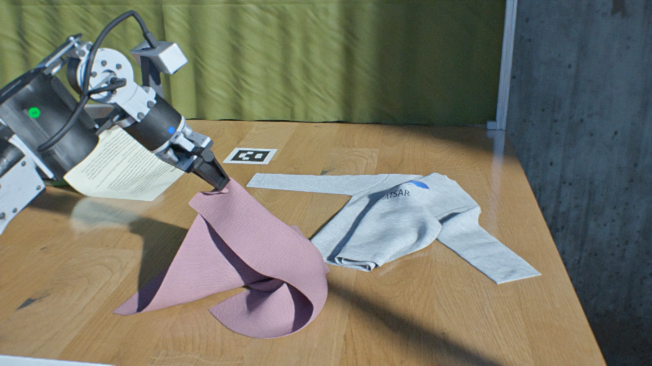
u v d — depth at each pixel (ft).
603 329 5.406
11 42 4.928
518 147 4.910
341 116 4.780
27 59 4.945
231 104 4.844
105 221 3.164
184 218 3.181
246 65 4.677
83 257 2.811
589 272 5.224
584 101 4.707
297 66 4.643
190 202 2.521
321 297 2.342
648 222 4.990
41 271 2.699
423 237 2.851
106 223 3.142
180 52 2.146
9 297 2.506
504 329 2.247
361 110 4.687
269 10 4.528
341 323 2.301
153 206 3.329
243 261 2.514
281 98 4.775
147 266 2.724
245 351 2.156
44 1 4.767
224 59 4.716
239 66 4.696
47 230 3.078
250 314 2.332
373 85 4.633
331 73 4.639
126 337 2.243
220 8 4.575
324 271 2.501
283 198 3.398
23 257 2.820
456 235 2.929
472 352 2.127
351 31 4.494
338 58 4.609
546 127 4.821
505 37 4.246
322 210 3.242
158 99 2.223
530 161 4.939
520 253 2.772
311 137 4.405
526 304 2.394
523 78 4.707
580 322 2.277
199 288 2.418
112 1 4.658
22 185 1.853
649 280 5.176
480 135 4.378
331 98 4.712
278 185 3.555
